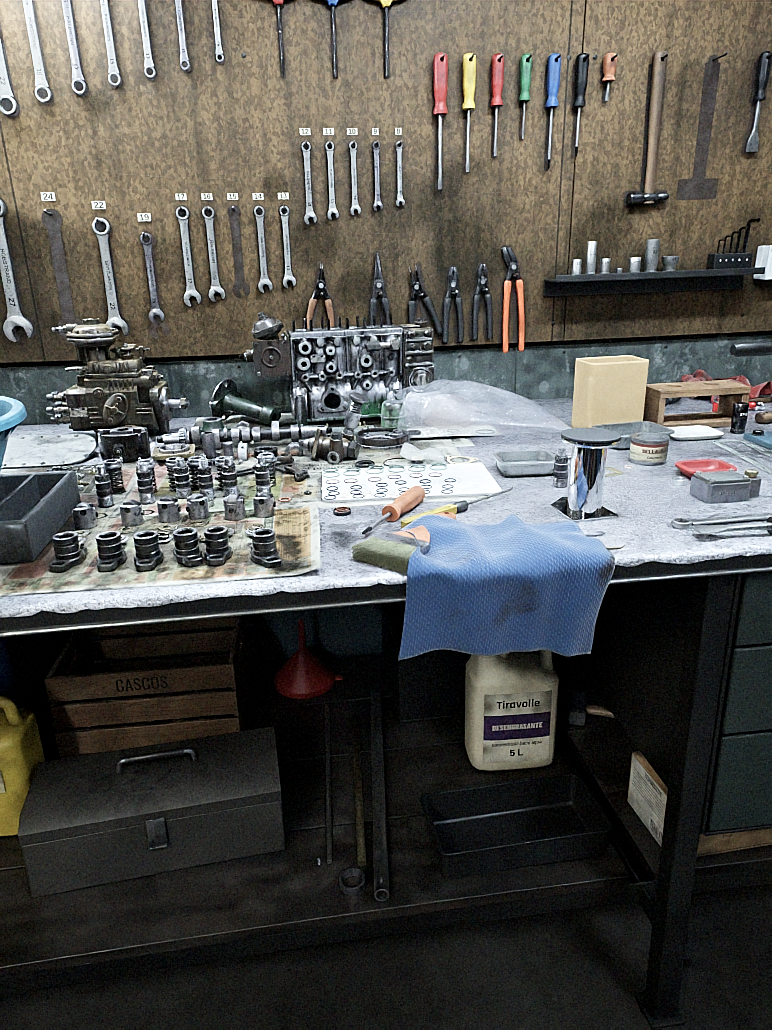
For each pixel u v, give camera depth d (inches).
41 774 55.59
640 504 45.23
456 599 36.61
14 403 41.67
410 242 68.90
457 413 70.99
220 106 63.17
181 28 60.57
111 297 66.23
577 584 37.38
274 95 63.47
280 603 35.90
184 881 53.67
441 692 70.15
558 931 58.21
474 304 70.99
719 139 69.87
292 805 60.54
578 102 66.05
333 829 57.96
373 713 70.42
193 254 66.61
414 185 67.34
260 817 54.67
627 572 38.10
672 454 55.58
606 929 58.32
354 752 65.81
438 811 57.96
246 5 61.14
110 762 56.62
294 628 81.84
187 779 54.55
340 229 67.67
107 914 51.29
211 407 67.32
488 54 64.78
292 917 50.58
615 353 75.98
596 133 68.12
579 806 58.81
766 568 39.10
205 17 61.01
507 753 63.11
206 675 64.83
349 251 68.39
